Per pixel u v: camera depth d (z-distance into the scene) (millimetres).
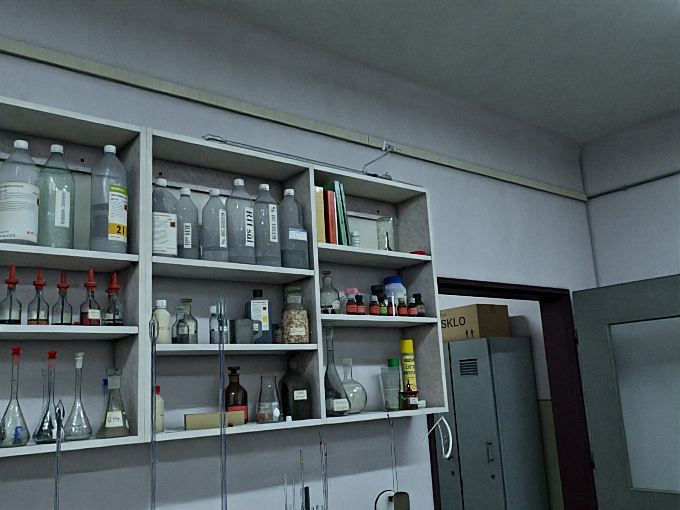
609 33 2554
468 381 3832
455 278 2886
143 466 1858
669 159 3424
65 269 1815
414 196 2632
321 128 2536
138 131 1839
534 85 2970
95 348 1838
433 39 2522
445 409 2412
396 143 2830
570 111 3286
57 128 1787
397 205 2717
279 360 2223
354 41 2503
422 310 2476
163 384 1944
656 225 3449
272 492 2106
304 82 2553
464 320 3974
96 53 2017
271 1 2216
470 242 3024
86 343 1825
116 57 2058
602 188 3716
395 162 2801
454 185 3032
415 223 2621
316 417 2068
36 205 1648
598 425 3221
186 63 2221
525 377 3901
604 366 3224
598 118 3398
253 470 2078
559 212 3580
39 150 1829
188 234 1926
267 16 2303
